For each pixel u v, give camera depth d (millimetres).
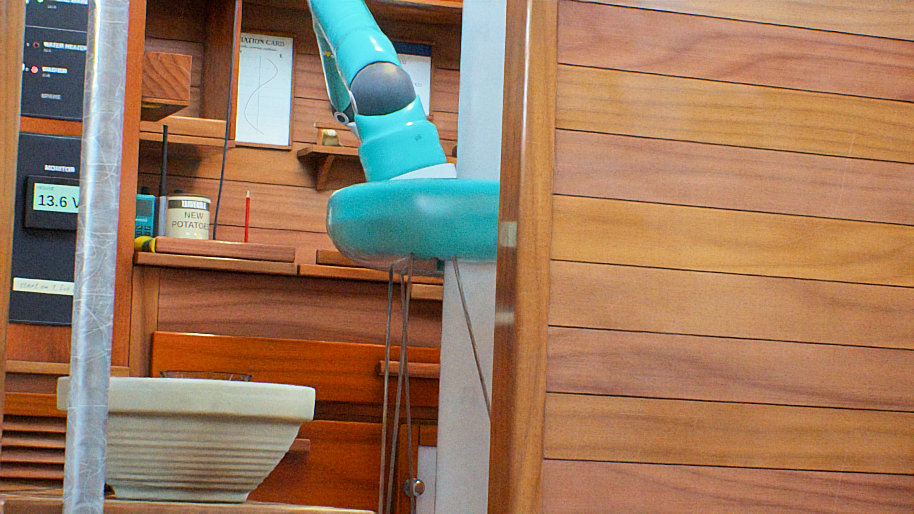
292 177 4774
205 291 4053
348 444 4107
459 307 3605
